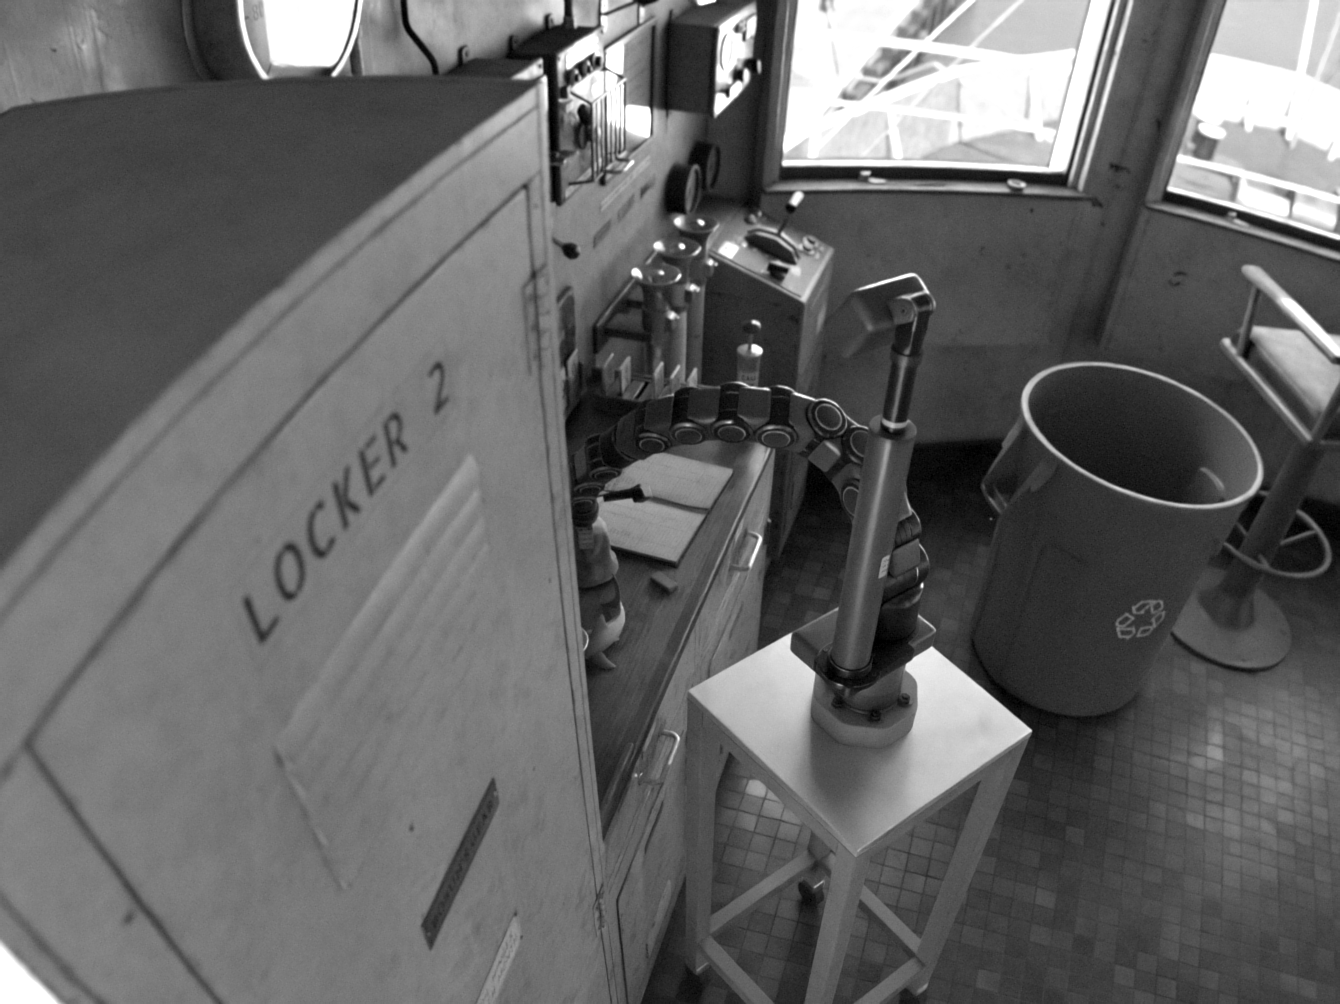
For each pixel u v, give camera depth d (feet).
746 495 6.226
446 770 2.489
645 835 6.183
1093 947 8.494
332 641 1.799
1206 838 9.155
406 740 2.186
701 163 7.124
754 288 7.424
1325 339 7.052
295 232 1.382
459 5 3.558
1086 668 9.033
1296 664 10.408
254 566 1.493
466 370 1.952
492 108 1.671
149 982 1.517
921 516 10.798
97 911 1.350
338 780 1.936
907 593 4.565
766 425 4.045
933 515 10.828
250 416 1.352
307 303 1.375
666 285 6.277
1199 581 10.675
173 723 1.414
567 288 5.849
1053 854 8.882
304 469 1.536
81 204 1.454
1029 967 8.344
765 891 7.608
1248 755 9.695
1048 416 8.413
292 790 1.810
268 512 1.482
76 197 1.471
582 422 6.453
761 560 7.686
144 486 1.188
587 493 4.636
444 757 2.456
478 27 3.778
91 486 1.092
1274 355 7.875
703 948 7.345
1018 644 9.159
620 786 5.109
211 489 1.327
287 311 1.341
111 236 1.383
